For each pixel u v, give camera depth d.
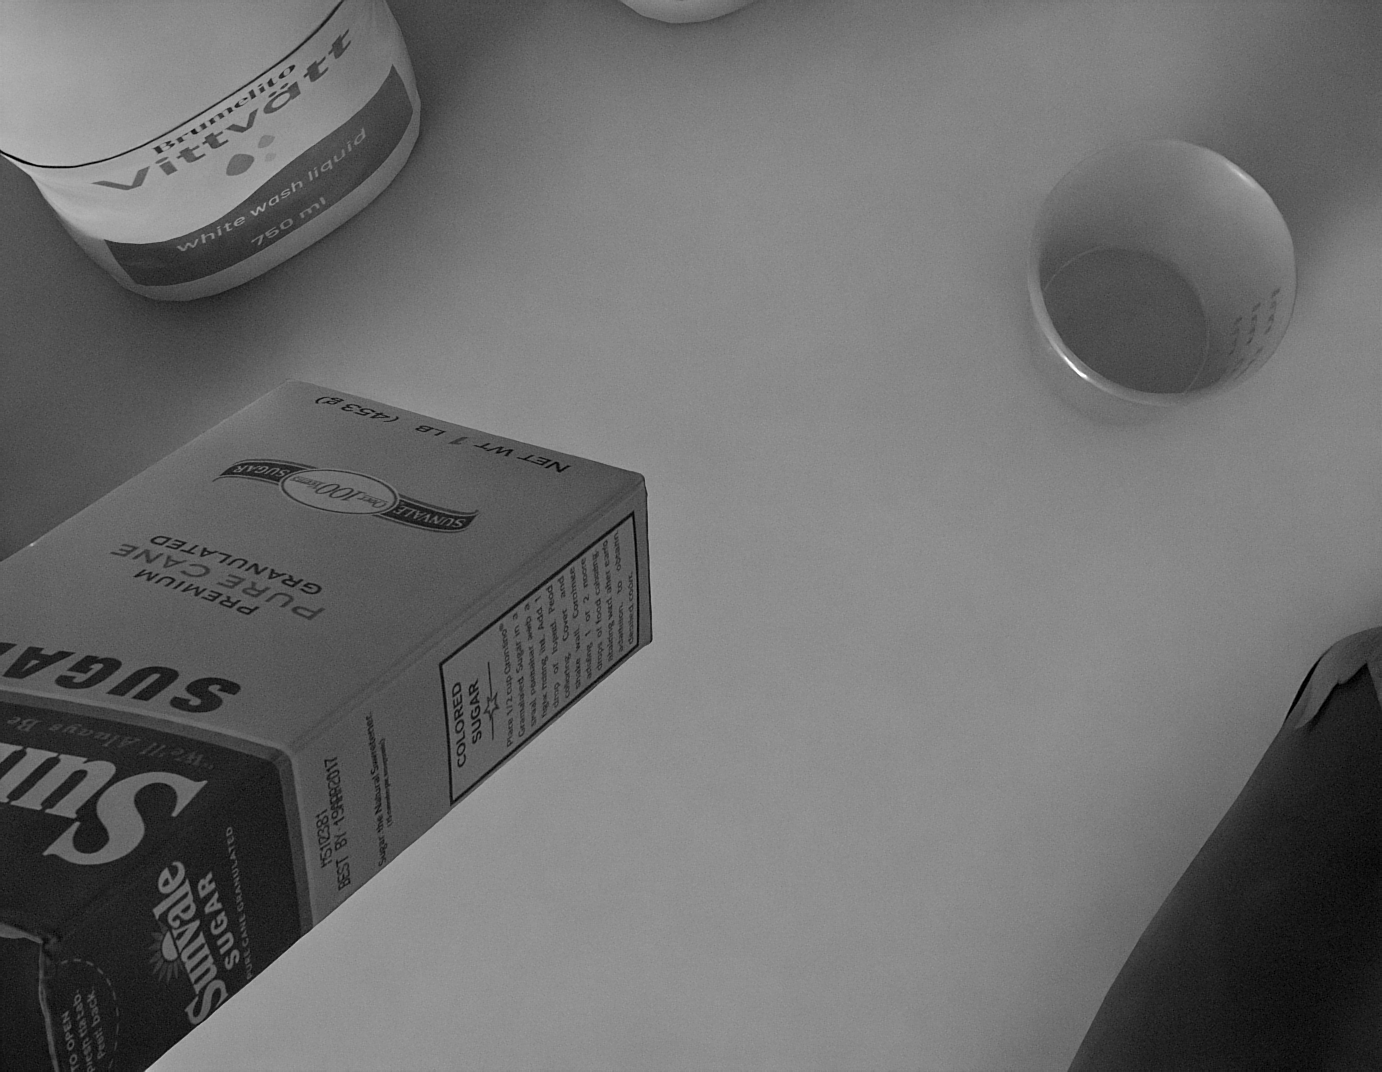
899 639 0.655
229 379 0.665
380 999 0.644
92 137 0.527
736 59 0.676
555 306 0.667
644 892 0.647
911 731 0.652
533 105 0.674
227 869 0.444
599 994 0.644
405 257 0.669
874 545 0.659
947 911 0.646
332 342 0.666
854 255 0.669
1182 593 0.657
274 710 0.461
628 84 0.675
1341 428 0.662
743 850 0.649
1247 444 0.662
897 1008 0.643
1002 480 0.661
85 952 0.416
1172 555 0.658
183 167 0.569
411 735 0.482
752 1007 0.643
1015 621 0.656
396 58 0.615
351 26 0.564
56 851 0.427
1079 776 0.651
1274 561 0.658
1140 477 0.661
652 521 0.660
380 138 0.631
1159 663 0.654
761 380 0.664
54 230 0.670
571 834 0.649
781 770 0.651
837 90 0.674
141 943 0.428
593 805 0.650
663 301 0.667
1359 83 0.675
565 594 0.516
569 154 0.672
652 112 0.674
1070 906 0.646
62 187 0.562
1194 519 0.659
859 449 0.662
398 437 0.544
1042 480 0.661
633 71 0.675
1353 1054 0.553
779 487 0.661
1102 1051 0.577
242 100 0.550
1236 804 0.609
